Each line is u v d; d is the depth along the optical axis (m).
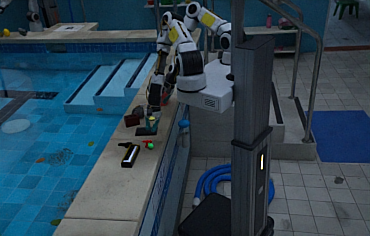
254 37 1.483
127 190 1.439
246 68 1.405
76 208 1.370
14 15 5.189
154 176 1.540
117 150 1.709
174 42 1.518
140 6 5.275
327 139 3.179
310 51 5.234
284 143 2.878
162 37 1.609
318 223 2.335
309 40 5.160
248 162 1.598
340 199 2.517
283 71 4.670
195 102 1.500
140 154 1.664
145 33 3.623
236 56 1.410
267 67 1.494
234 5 1.402
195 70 1.430
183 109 2.570
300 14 3.181
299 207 2.468
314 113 3.610
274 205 2.497
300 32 3.254
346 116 3.514
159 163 1.642
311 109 2.722
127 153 1.634
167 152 1.953
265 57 1.451
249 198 1.685
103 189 1.457
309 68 4.690
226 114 2.826
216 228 2.018
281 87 4.233
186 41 1.471
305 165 2.875
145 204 1.387
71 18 5.320
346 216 2.377
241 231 1.821
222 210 2.139
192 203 2.511
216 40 5.350
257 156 1.617
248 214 1.736
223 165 2.871
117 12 5.371
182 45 1.461
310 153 2.887
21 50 3.799
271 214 2.424
